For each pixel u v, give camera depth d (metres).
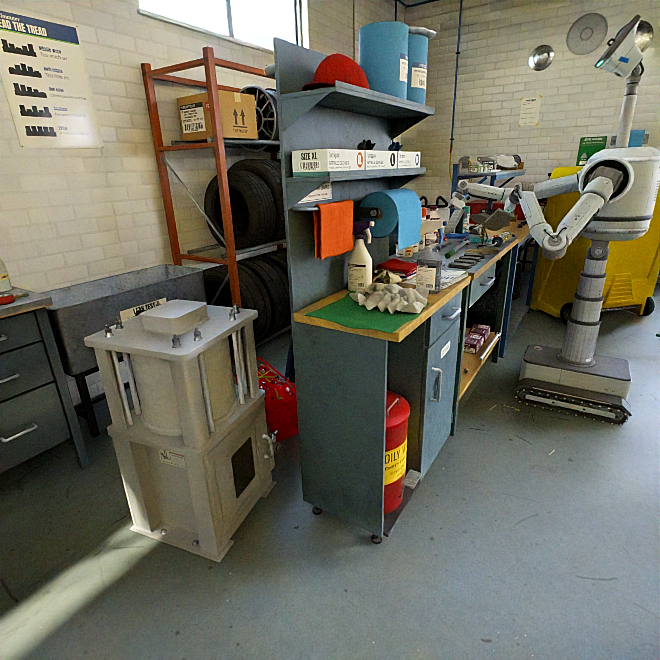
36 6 2.117
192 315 1.459
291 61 1.205
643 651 1.222
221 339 1.409
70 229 2.432
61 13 2.213
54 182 2.320
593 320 2.314
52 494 1.900
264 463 1.801
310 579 1.468
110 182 2.580
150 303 2.433
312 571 1.497
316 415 1.522
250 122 2.714
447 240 2.577
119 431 1.499
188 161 3.025
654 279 3.611
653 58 4.249
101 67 2.424
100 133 2.476
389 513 1.624
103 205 2.568
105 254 2.631
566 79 4.680
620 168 1.931
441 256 2.213
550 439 2.166
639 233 2.051
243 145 3.129
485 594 1.398
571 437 2.176
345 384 1.399
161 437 1.457
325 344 1.391
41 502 1.855
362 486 1.509
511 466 1.982
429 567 1.498
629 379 2.242
